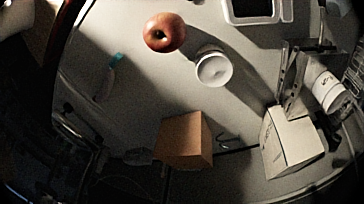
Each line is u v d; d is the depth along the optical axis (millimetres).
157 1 155
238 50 201
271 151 260
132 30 196
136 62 249
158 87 294
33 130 1474
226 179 435
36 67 893
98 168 609
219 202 371
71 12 753
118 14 171
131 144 603
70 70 278
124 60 247
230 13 141
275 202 235
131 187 663
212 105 316
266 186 309
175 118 357
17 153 844
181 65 244
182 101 319
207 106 321
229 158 500
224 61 168
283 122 220
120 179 769
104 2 150
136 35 204
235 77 246
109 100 355
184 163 304
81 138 441
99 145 786
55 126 559
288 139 187
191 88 284
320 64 97
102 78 291
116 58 227
